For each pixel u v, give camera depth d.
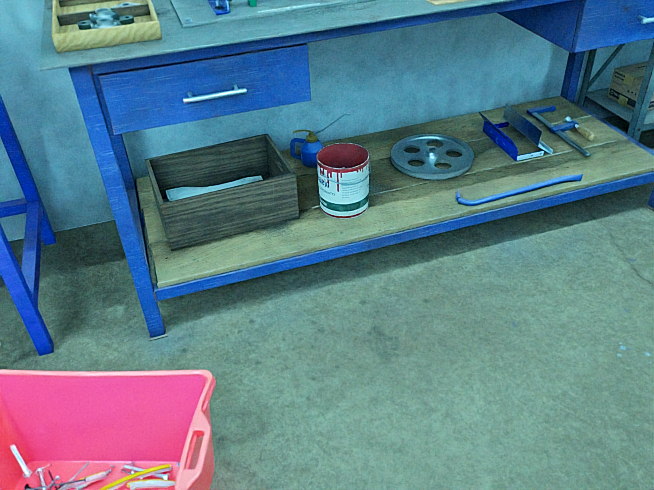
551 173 2.202
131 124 1.504
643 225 2.274
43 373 1.419
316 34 1.527
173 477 1.529
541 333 1.868
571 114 2.556
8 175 2.200
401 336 1.878
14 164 2.105
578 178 2.147
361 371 1.775
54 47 1.422
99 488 1.514
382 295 2.026
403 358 1.808
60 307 2.039
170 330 1.935
